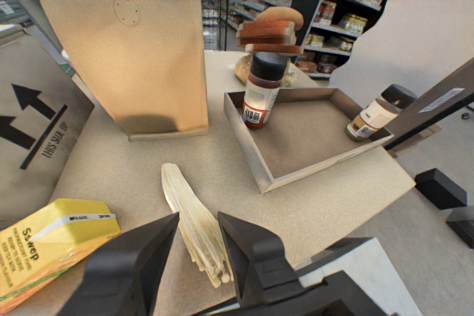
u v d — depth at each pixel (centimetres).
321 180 19.0
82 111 18.8
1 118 9.6
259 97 16.9
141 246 5.4
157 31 9.9
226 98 21.0
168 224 8.9
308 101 30.2
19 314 7.9
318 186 18.4
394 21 27.2
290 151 20.8
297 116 26.1
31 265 6.4
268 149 20.4
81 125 18.4
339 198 17.7
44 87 13.4
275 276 5.4
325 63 210.0
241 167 18.6
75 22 8.5
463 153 172.5
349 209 17.0
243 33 22.8
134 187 15.1
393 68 30.0
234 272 8.3
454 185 102.3
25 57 11.7
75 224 7.9
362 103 39.3
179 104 15.7
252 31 22.0
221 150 19.7
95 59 10.3
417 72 26.2
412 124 47.7
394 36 28.1
